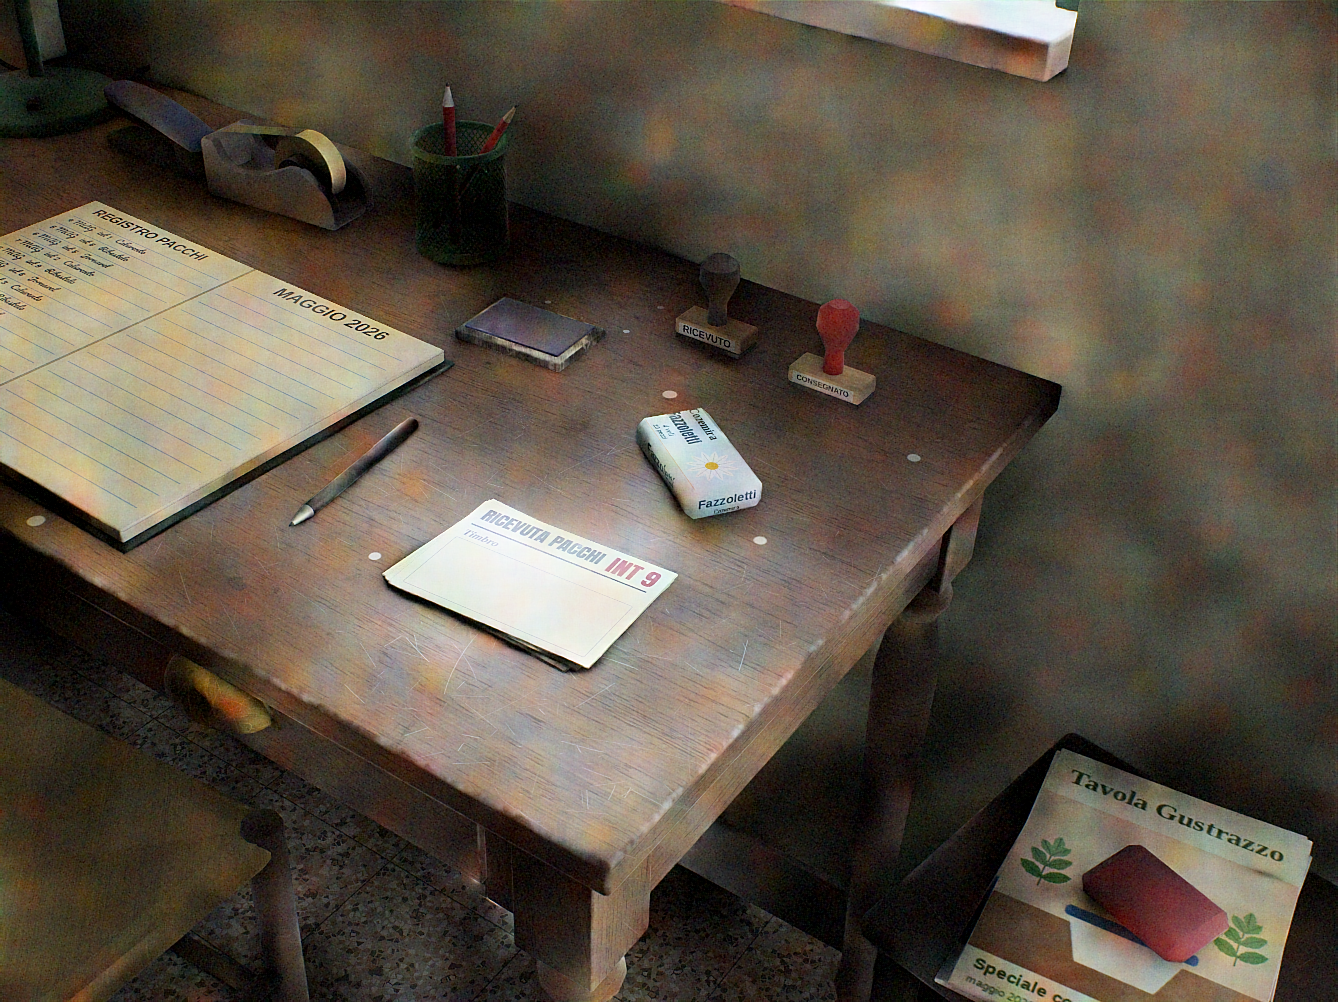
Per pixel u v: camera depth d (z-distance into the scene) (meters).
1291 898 1.175
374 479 1.056
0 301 1.214
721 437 1.069
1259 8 0.998
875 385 1.161
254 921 1.700
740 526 1.025
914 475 1.082
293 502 1.031
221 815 1.219
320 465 1.067
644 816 0.811
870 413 1.147
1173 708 1.296
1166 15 1.034
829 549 1.008
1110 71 1.073
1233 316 1.105
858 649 1.130
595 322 1.247
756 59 1.231
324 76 1.522
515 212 1.412
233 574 0.966
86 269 1.263
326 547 0.992
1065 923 1.148
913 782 1.399
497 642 0.921
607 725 0.866
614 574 0.971
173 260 1.281
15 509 1.014
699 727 0.868
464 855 0.933
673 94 1.293
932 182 1.193
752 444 1.107
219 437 1.067
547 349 1.186
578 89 1.348
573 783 0.829
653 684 0.896
